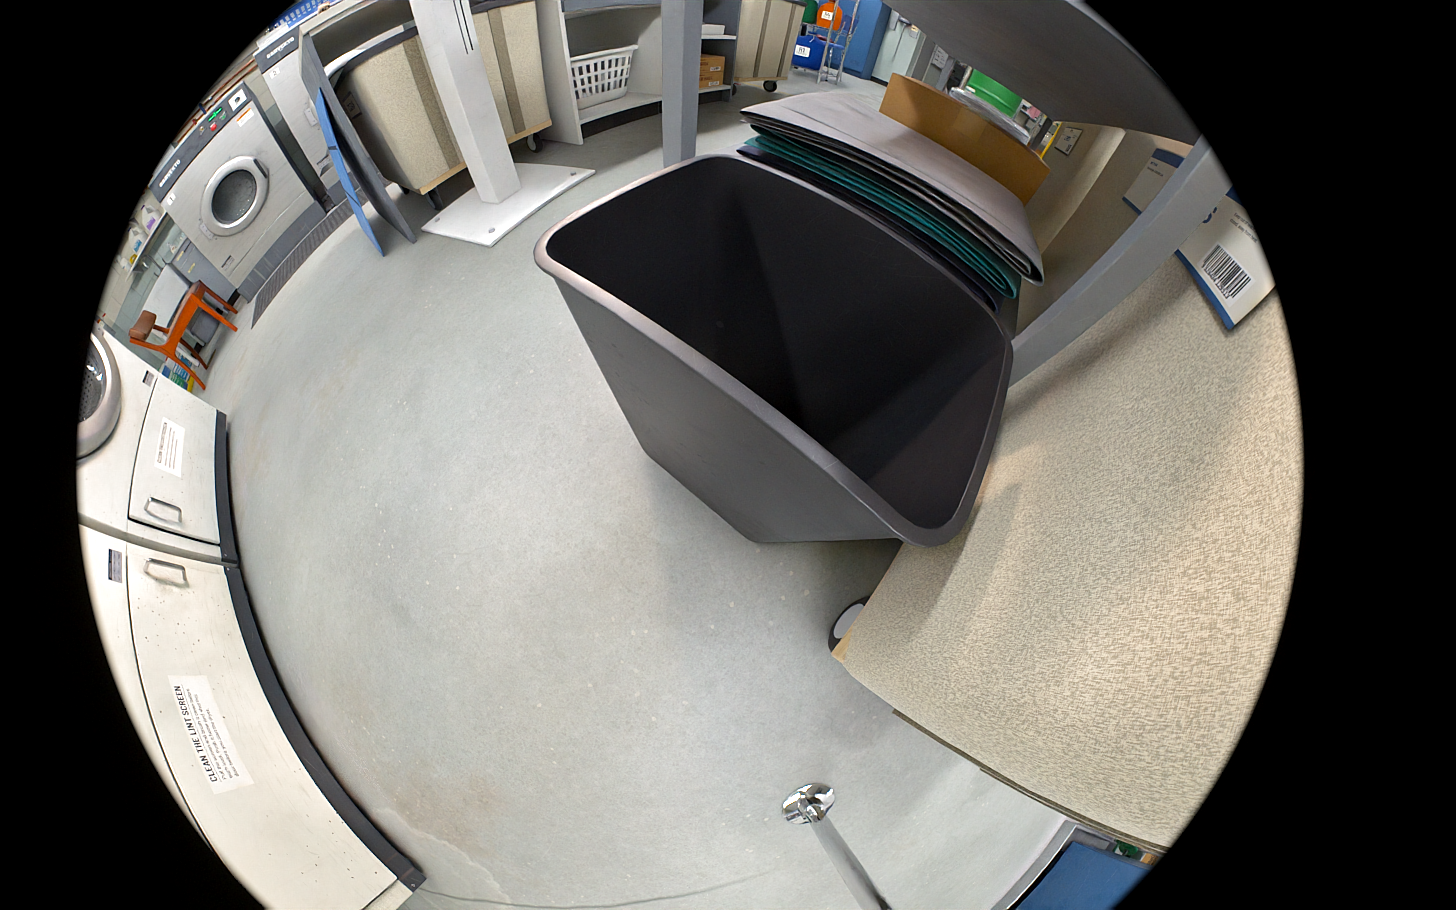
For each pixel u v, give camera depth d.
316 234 0.880
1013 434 0.256
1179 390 0.053
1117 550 0.083
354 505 0.494
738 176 0.244
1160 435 0.069
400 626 0.437
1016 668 0.112
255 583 0.401
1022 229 0.203
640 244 0.259
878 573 0.496
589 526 0.507
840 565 0.500
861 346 0.312
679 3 0.105
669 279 0.327
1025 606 0.135
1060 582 0.117
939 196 0.211
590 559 0.493
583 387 0.576
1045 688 0.085
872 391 0.345
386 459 0.525
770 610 0.479
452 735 0.386
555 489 0.522
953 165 0.254
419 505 0.503
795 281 0.308
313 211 0.859
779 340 0.391
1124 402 0.108
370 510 0.494
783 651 0.460
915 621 0.237
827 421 0.439
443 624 0.447
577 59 0.604
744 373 0.490
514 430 0.549
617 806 0.370
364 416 0.552
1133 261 0.064
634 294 0.303
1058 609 0.108
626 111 0.926
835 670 0.450
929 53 1.601
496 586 0.473
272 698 0.263
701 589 0.486
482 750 0.384
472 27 0.214
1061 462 0.165
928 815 0.340
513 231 0.720
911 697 0.190
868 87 1.947
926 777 0.374
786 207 0.245
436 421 0.551
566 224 0.191
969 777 0.360
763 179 0.234
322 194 1.125
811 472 0.169
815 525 0.229
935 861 0.283
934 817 0.336
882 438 0.344
